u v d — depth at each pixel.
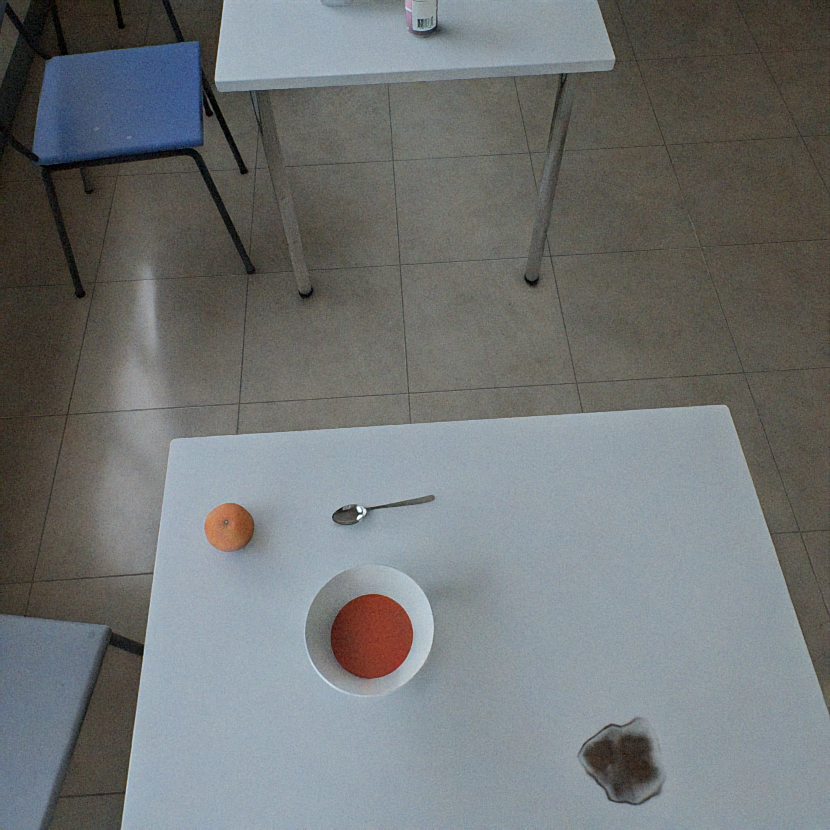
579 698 0.837
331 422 1.866
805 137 2.373
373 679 0.822
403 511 0.957
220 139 2.421
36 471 1.810
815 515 1.715
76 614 1.628
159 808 0.788
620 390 1.899
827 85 2.502
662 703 0.832
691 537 0.932
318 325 2.024
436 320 2.025
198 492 0.976
